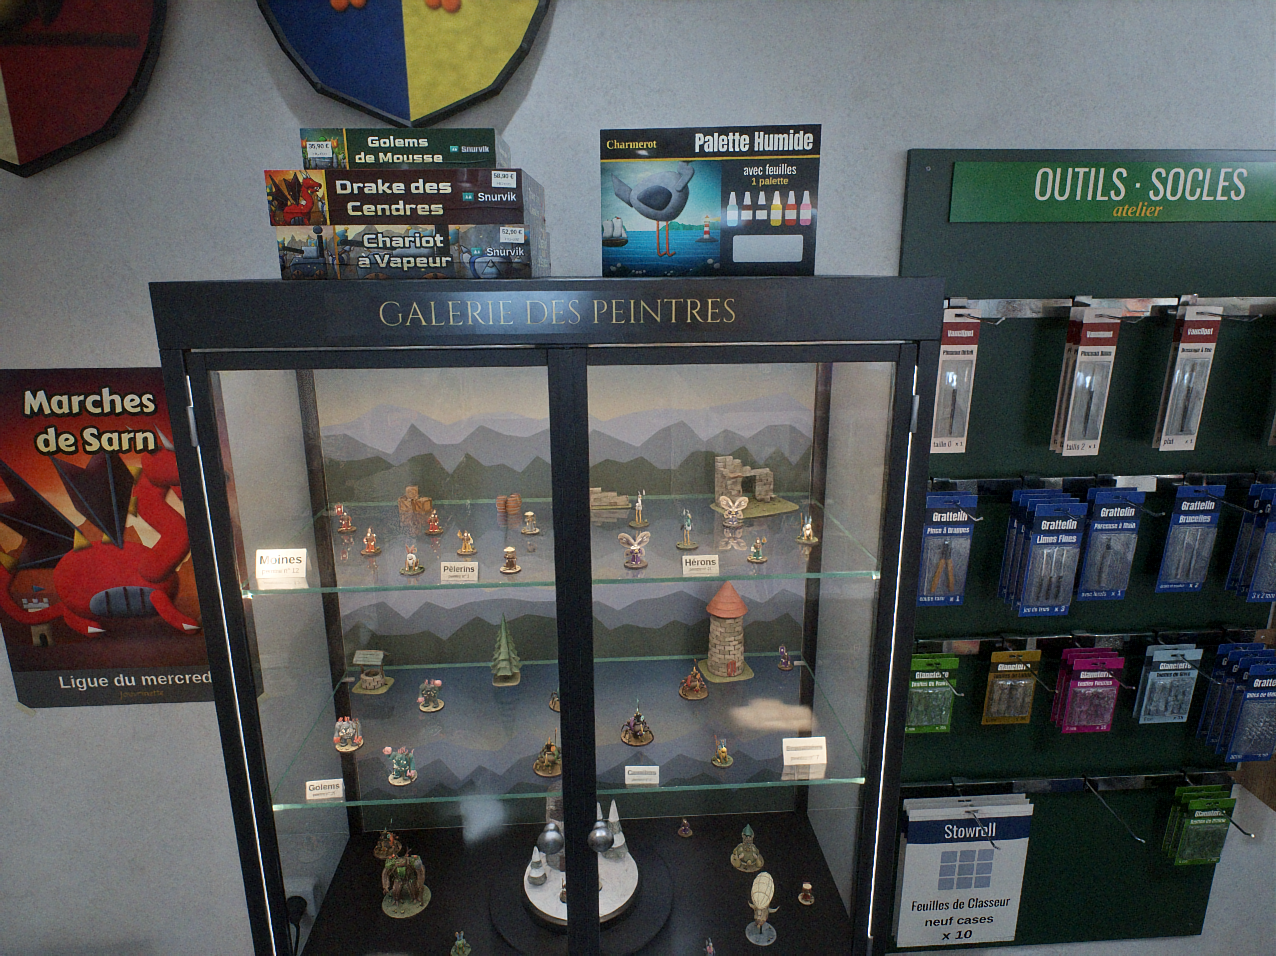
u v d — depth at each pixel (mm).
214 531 912
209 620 937
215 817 1486
